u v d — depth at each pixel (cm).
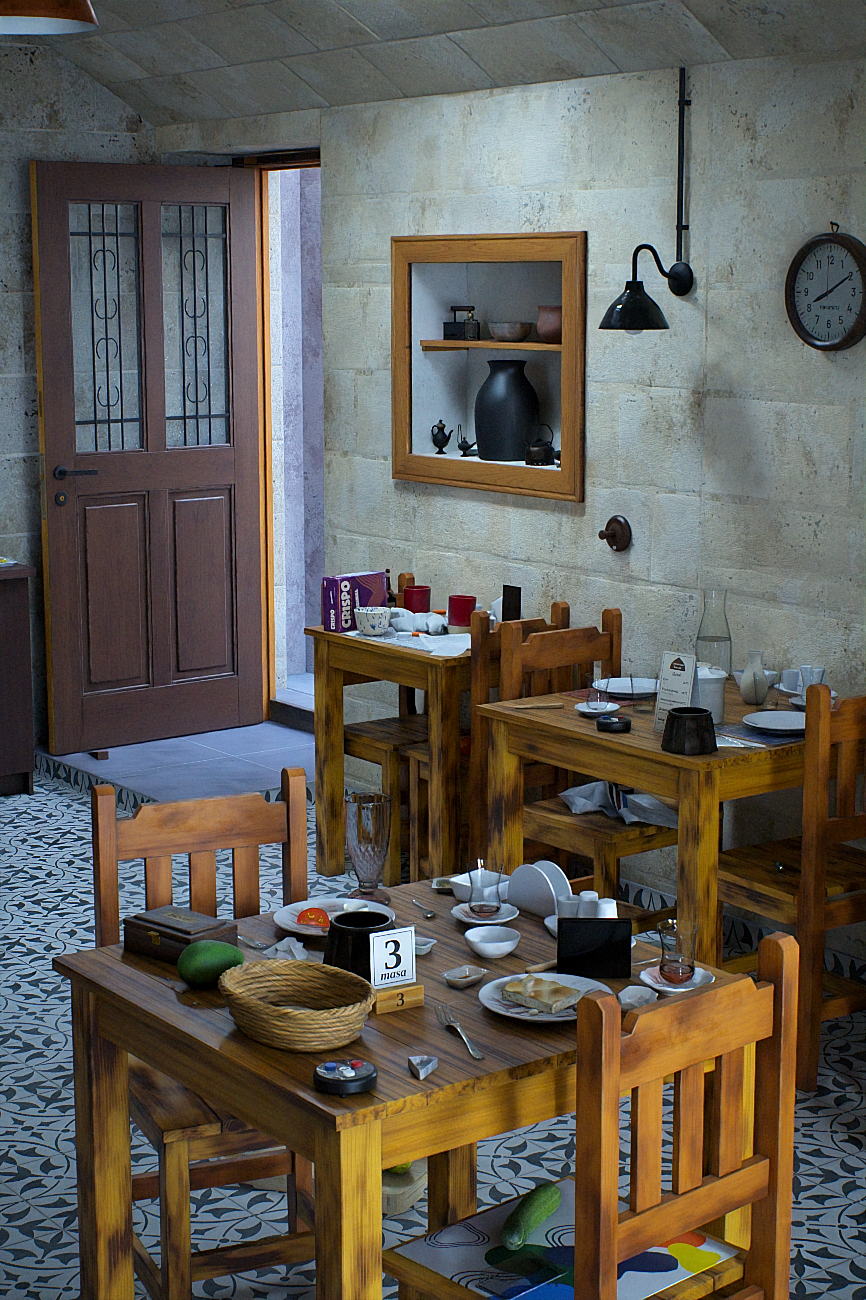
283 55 677.6
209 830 381.3
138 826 375.9
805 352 539.8
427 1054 292.3
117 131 782.1
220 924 333.0
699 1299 326.8
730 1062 283.5
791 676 543.4
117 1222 338.2
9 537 778.6
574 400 610.9
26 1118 465.0
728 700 535.6
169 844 378.7
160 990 318.8
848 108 520.2
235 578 816.1
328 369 714.7
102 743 788.0
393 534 693.9
